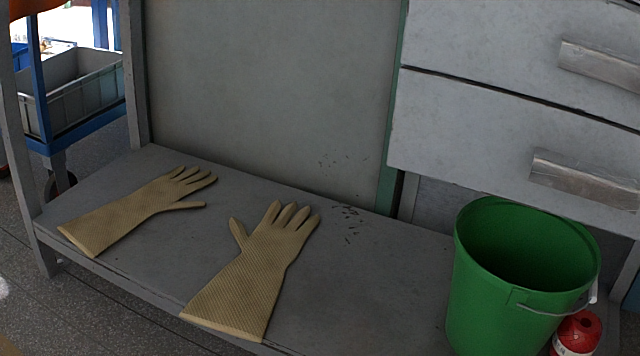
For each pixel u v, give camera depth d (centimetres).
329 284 91.3
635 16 35.6
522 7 40.7
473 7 42.8
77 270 113.9
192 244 98.4
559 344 72.8
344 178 120.2
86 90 134.1
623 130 41.1
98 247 93.6
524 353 70.8
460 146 49.9
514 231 82.6
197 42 120.5
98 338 96.9
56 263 110.7
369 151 113.8
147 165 122.8
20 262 113.3
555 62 41.6
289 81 114.4
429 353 78.2
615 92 40.0
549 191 47.6
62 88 124.2
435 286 92.0
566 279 76.1
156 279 89.1
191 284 88.8
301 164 123.9
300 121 118.2
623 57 36.7
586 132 43.1
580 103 42.2
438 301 88.6
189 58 123.9
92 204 107.2
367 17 99.3
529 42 42.0
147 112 137.4
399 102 50.7
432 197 112.4
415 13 45.6
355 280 92.6
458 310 74.1
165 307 88.3
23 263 113.2
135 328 100.8
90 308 103.9
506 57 43.6
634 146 41.1
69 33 294.1
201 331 102.2
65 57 153.8
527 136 46.2
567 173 43.3
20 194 97.1
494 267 86.0
